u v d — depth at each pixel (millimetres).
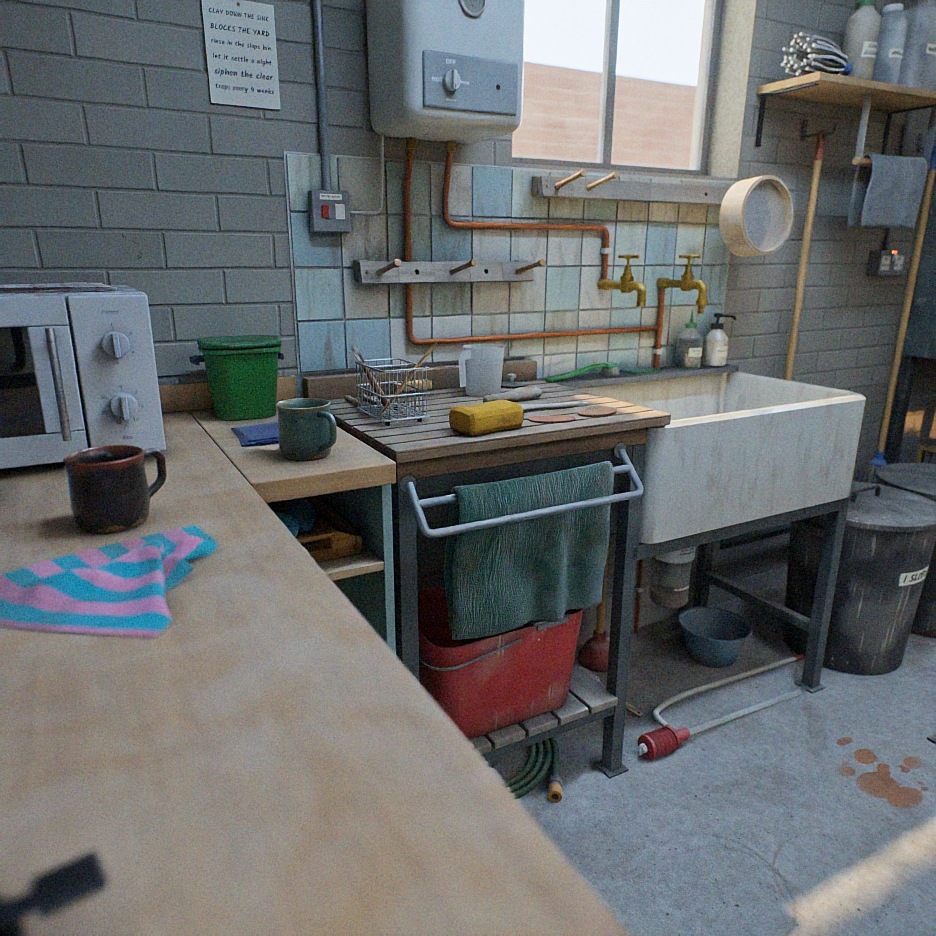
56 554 830
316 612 697
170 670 601
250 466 1173
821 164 2346
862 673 2205
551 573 1424
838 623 2182
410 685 580
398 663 611
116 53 1373
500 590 1378
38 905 340
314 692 571
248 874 405
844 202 2444
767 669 2227
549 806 1683
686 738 1878
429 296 1794
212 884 399
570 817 1651
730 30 2142
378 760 495
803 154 2297
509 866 410
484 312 1880
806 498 1868
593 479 1439
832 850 1567
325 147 1574
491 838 430
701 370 2172
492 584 1364
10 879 403
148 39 1391
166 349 1543
